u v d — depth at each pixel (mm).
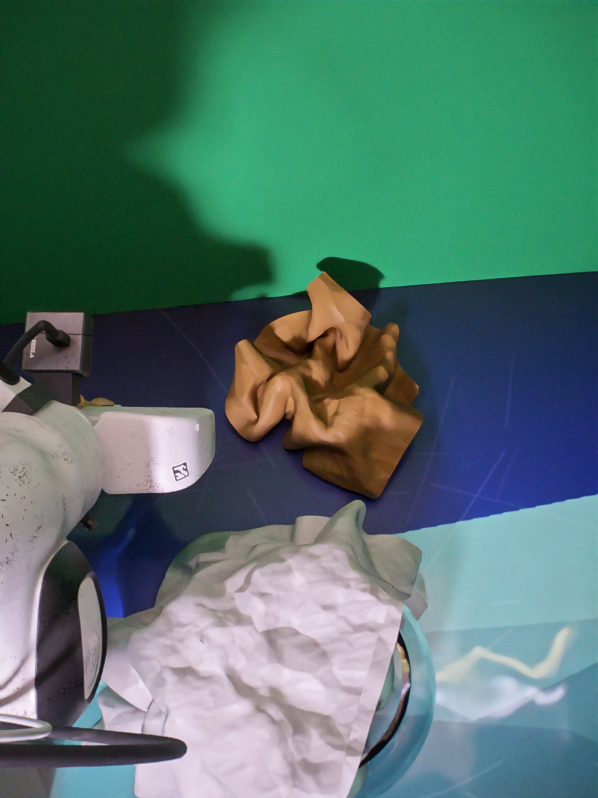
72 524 532
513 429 864
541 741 742
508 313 917
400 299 921
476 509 829
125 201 748
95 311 899
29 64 594
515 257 900
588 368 893
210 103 656
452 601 793
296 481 837
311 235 827
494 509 830
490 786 725
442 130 714
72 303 880
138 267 839
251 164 726
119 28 578
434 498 833
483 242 869
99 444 574
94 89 626
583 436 862
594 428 866
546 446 857
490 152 745
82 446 545
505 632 782
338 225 818
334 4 583
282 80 643
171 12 572
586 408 875
